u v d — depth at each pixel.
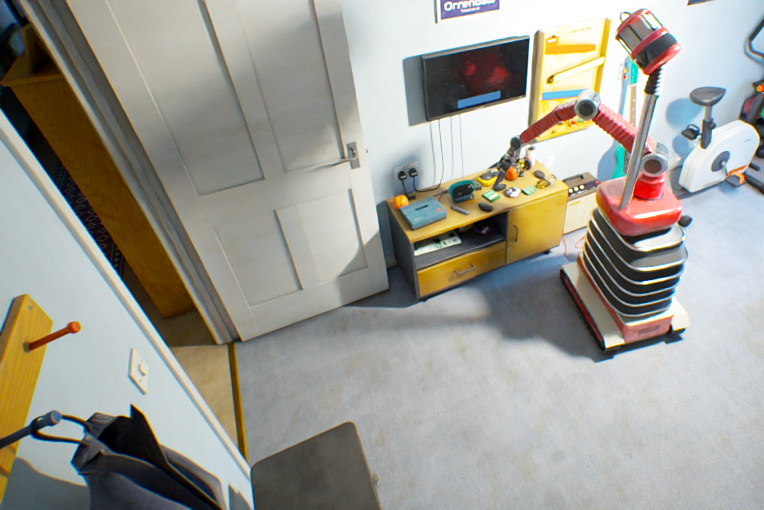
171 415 1.314
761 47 3.547
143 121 1.818
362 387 2.432
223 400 2.394
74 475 0.821
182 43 1.744
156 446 0.799
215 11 1.721
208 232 2.196
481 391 2.399
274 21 1.837
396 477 2.088
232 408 2.360
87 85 1.706
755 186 3.680
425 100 2.448
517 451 2.162
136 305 1.270
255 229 2.313
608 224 2.377
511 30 2.530
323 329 2.723
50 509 0.742
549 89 2.851
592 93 2.127
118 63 1.681
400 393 2.401
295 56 1.944
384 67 2.334
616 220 2.212
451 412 2.316
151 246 2.521
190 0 1.681
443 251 2.751
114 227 2.380
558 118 2.203
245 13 1.779
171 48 1.737
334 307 2.826
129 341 1.193
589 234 2.640
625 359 2.520
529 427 2.248
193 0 1.685
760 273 2.973
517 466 2.111
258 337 2.690
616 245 2.340
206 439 1.542
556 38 2.605
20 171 0.948
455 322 2.739
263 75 1.931
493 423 2.267
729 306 2.777
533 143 3.065
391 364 2.533
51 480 0.762
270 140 2.082
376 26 2.204
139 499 0.764
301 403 2.371
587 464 2.110
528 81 2.769
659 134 3.592
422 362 2.538
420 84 2.473
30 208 0.940
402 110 2.512
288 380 2.473
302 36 1.913
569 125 3.043
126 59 1.685
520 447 2.176
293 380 2.472
